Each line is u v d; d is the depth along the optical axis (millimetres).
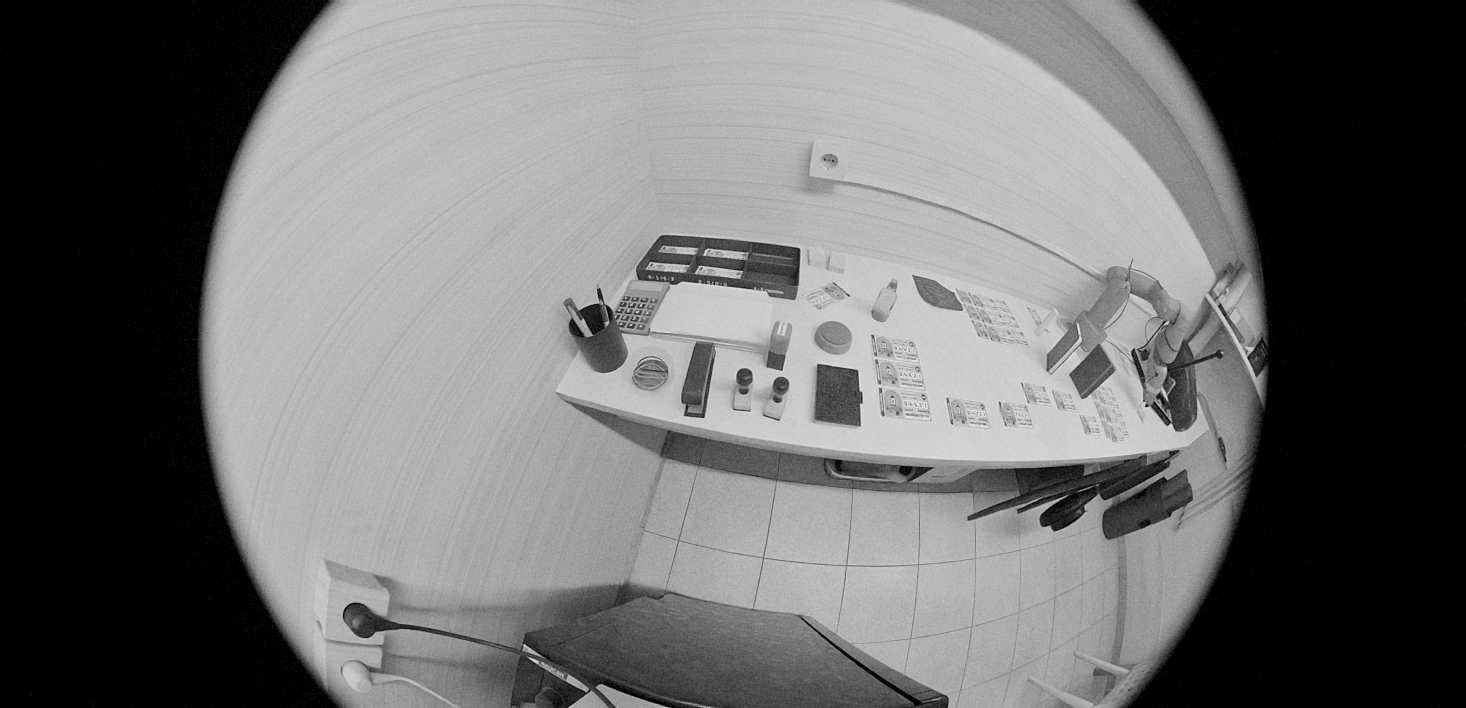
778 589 860
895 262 745
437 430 237
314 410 75
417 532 178
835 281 678
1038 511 870
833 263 701
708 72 464
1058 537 736
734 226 778
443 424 247
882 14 280
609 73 384
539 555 420
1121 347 546
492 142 235
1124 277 337
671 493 1108
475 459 299
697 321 542
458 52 116
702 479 1150
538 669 167
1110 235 366
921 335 569
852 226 699
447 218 214
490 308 315
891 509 1031
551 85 279
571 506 546
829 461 1027
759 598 840
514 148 274
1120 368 480
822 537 984
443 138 166
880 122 477
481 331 305
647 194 695
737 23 364
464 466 277
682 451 1229
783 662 326
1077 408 415
